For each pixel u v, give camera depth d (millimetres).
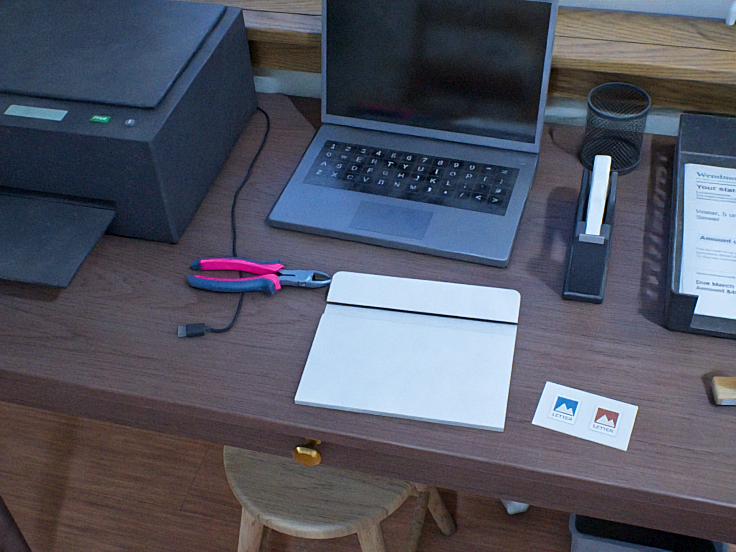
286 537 1753
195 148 1244
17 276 1142
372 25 1283
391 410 1021
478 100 1287
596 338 1084
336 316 1124
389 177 1287
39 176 1212
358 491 1296
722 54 1245
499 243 1182
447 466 1070
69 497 1842
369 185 1277
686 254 1164
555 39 1295
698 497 932
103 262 1224
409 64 1293
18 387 1198
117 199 1204
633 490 946
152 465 1883
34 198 1246
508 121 1288
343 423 1021
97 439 1936
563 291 1125
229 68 1317
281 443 1128
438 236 1198
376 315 1129
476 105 1292
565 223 1225
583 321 1104
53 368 1100
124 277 1202
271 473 1326
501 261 1164
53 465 1897
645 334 1084
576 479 958
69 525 1797
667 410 1008
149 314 1153
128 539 1769
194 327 1122
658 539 1702
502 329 1101
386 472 1116
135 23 1301
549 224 1225
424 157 1313
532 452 980
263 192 1306
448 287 1137
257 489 1307
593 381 1041
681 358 1056
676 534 1696
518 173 1277
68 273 1140
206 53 1250
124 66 1224
